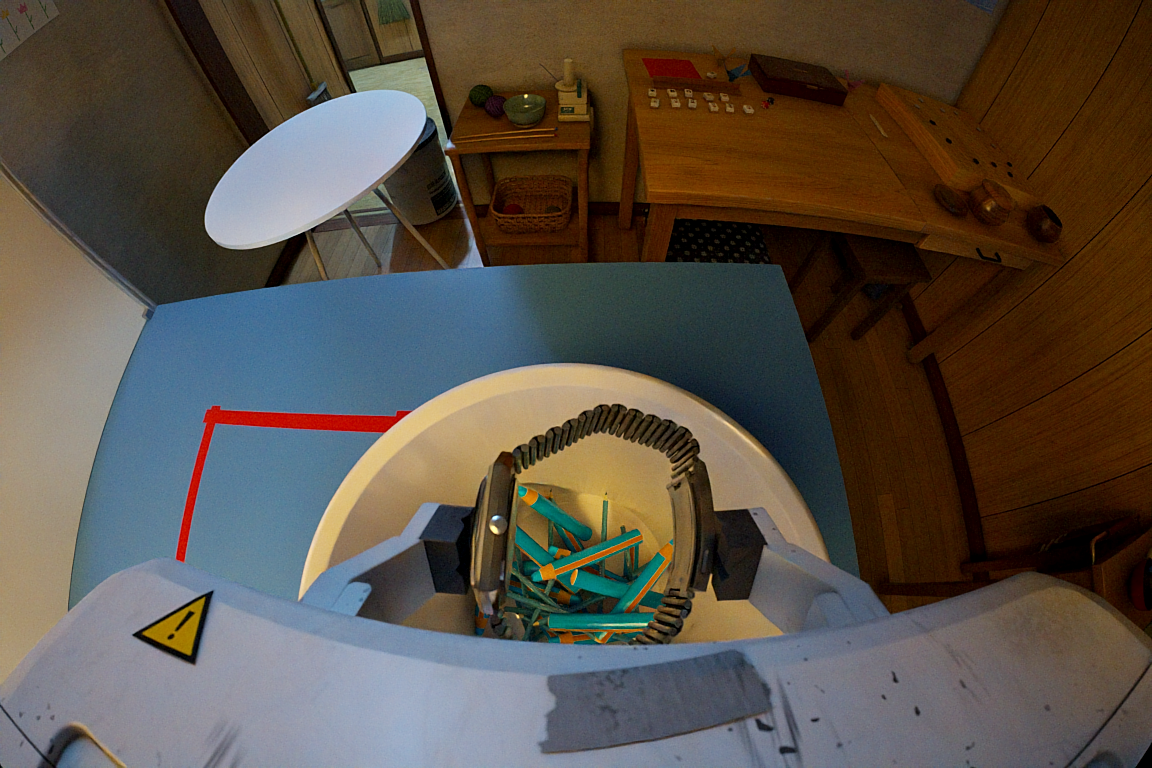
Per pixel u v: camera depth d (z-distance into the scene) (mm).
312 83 1602
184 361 542
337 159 833
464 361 518
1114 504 456
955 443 1130
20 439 298
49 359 367
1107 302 513
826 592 61
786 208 707
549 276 578
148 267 936
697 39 1010
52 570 313
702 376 495
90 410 456
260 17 1152
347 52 2724
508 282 576
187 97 938
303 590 160
